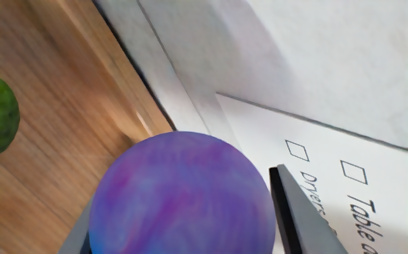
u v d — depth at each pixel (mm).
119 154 335
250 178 73
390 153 142
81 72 285
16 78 267
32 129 283
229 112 207
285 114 173
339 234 219
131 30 225
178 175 67
